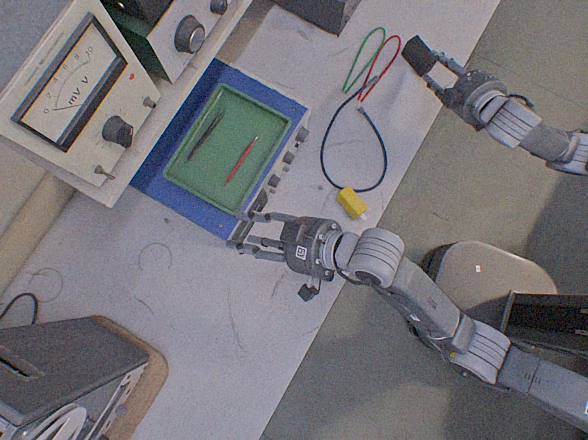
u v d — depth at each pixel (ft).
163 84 1.810
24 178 2.664
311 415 5.289
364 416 5.287
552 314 3.913
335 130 3.231
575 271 5.634
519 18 6.353
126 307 2.977
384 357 5.422
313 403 5.316
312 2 3.140
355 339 5.464
